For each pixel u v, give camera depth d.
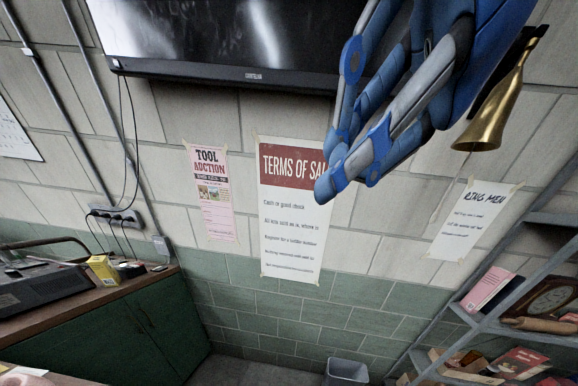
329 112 0.645
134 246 1.170
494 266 0.840
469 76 0.114
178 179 0.868
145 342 1.058
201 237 1.050
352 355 1.538
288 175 0.784
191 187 0.882
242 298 1.315
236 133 0.723
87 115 0.766
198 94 0.669
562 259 0.596
